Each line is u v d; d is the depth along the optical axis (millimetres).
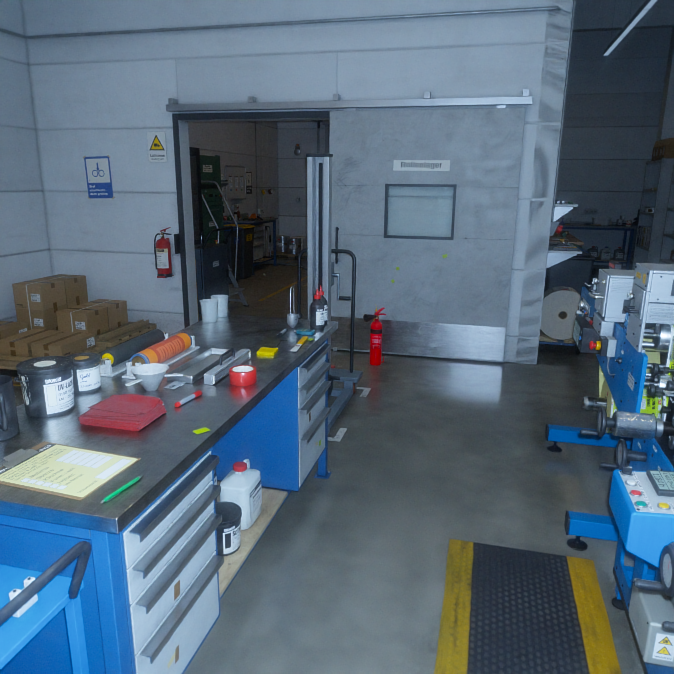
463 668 2037
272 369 2356
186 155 5970
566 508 3062
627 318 2514
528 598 2387
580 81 11661
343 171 5433
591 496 3183
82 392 2062
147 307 6372
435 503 3096
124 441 1692
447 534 2824
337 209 5533
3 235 5857
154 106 5795
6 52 5732
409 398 4604
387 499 3131
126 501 1376
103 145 6030
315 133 12776
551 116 4967
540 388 4861
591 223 12247
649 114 11513
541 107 4968
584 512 3026
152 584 1559
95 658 1529
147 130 5874
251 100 5453
